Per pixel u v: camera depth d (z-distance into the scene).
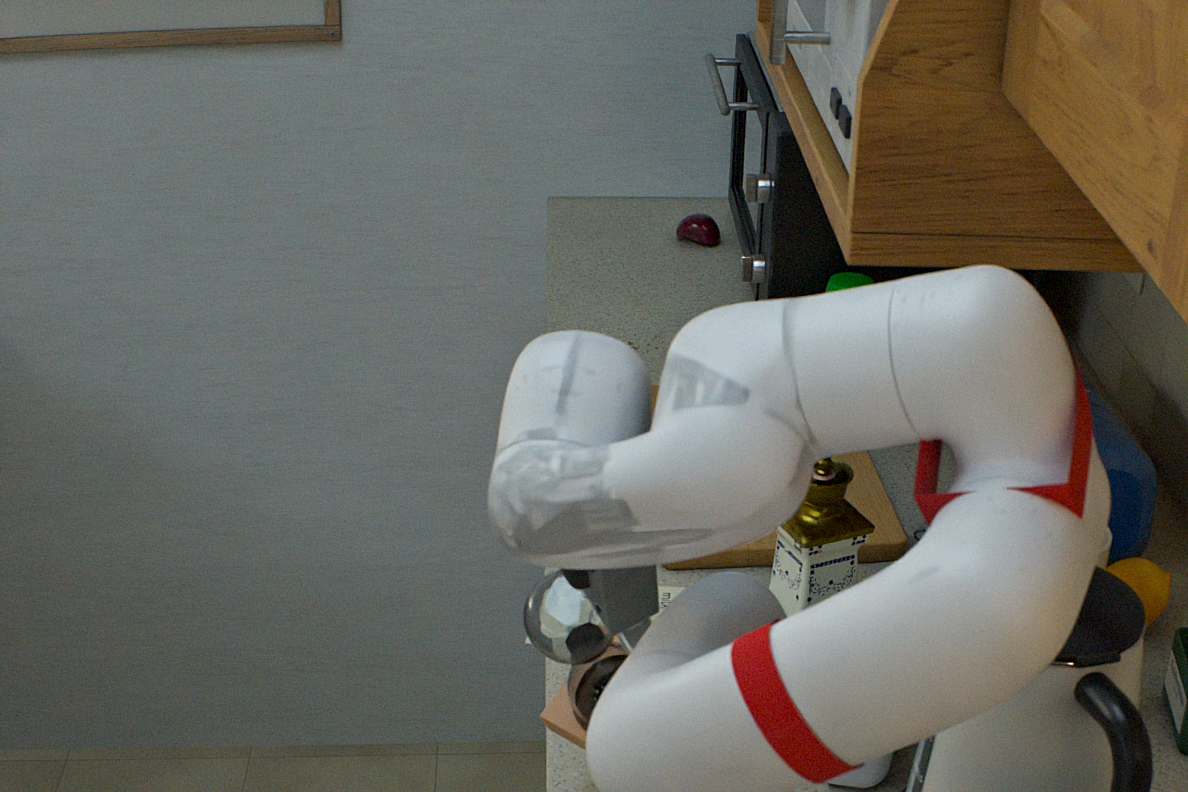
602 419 0.858
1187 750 1.299
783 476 0.811
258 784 2.602
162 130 2.121
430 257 2.277
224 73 2.094
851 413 0.808
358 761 2.669
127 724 2.625
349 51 2.104
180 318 2.270
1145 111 0.792
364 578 2.539
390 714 2.682
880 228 1.102
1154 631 1.451
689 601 0.920
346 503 2.466
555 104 2.184
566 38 2.137
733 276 2.049
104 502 2.406
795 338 0.811
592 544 0.847
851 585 1.399
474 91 2.159
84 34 2.021
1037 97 0.971
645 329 1.901
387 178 2.207
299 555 2.502
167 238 2.204
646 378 0.887
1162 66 0.783
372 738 2.703
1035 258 1.127
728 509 0.811
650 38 2.153
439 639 2.617
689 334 0.844
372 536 2.502
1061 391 0.795
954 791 1.088
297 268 2.257
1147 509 1.497
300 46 2.090
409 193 2.223
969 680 0.751
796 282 1.827
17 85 2.054
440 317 2.328
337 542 2.499
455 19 2.102
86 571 2.464
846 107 1.152
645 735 0.826
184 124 2.122
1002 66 1.050
